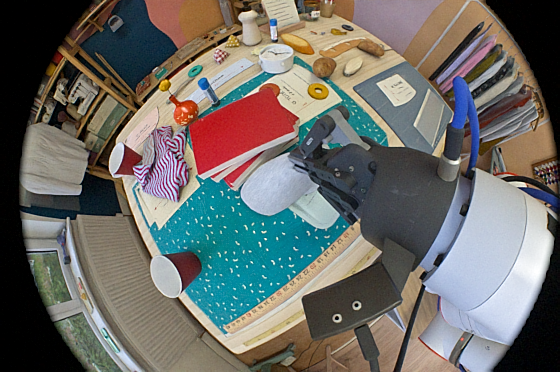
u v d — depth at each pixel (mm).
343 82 386
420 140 360
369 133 360
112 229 798
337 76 390
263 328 288
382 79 392
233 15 997
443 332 134
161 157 318
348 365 902
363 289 53
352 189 120
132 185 336
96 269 449
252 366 888
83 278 313
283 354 915
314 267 309
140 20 398
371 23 921
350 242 319
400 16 629
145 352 364
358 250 319
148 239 315
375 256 317
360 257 317
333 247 315
